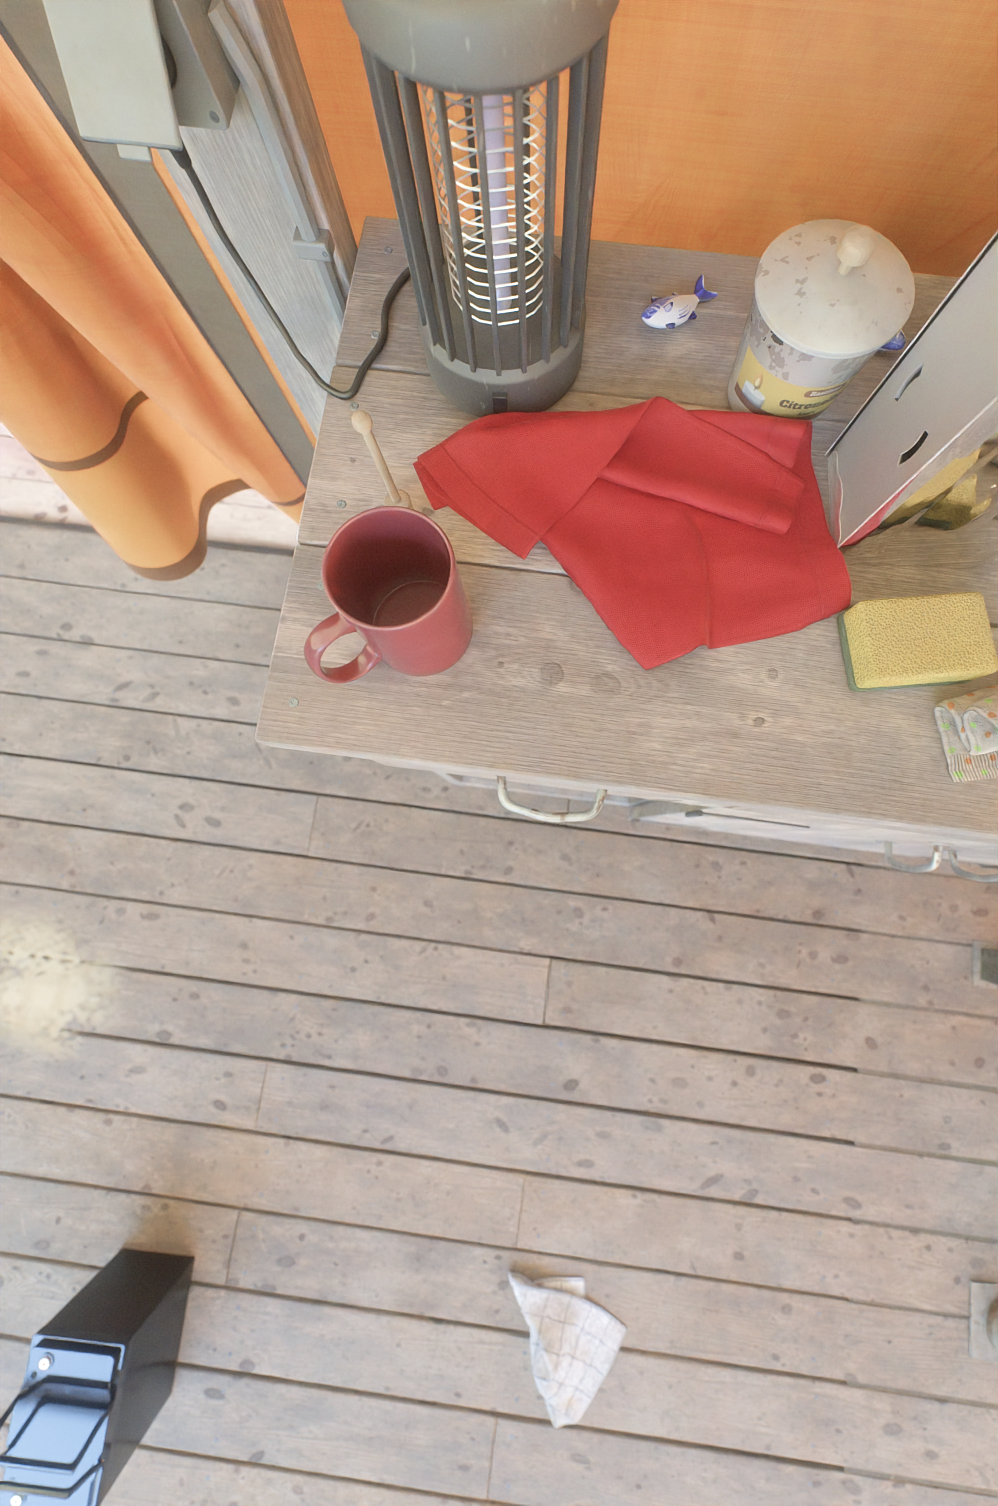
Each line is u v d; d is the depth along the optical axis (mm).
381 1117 1168
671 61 431
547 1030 1193
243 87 349
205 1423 1082
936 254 538
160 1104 1173
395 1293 1116
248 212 437
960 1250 1123
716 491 417
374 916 1233
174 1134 1164
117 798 1277
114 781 1284
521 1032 1193
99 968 1218
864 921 1227
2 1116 1171
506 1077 1179
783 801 395
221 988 1210
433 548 361
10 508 1395
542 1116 1166
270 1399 1088
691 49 422
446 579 403
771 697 407
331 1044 1191
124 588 1360
